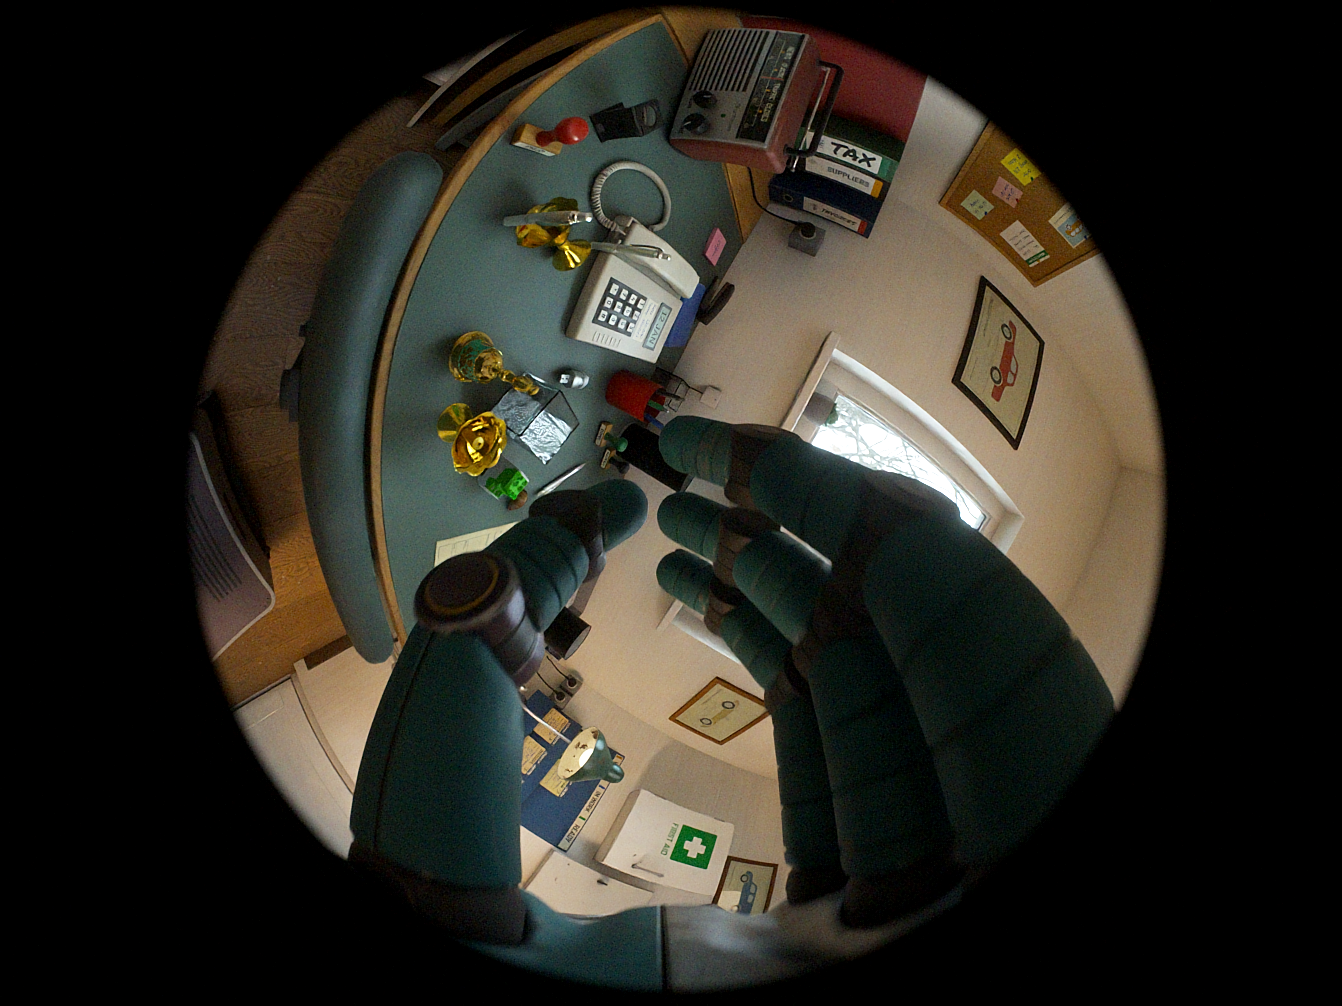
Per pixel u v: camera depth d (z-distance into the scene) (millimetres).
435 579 58
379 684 567
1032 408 372
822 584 77
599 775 362
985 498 579
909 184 275
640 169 203
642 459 663
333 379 56
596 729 453
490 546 82
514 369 300
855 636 58
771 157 168
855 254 497
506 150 89
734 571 103
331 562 84
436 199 88
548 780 672
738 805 822
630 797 717
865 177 251
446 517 312
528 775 639
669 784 861
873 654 52
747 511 118
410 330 152
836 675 54
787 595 81
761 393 690
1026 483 430
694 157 225
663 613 934
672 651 963
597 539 112
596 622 1053
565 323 326
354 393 72
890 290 494
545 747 783
